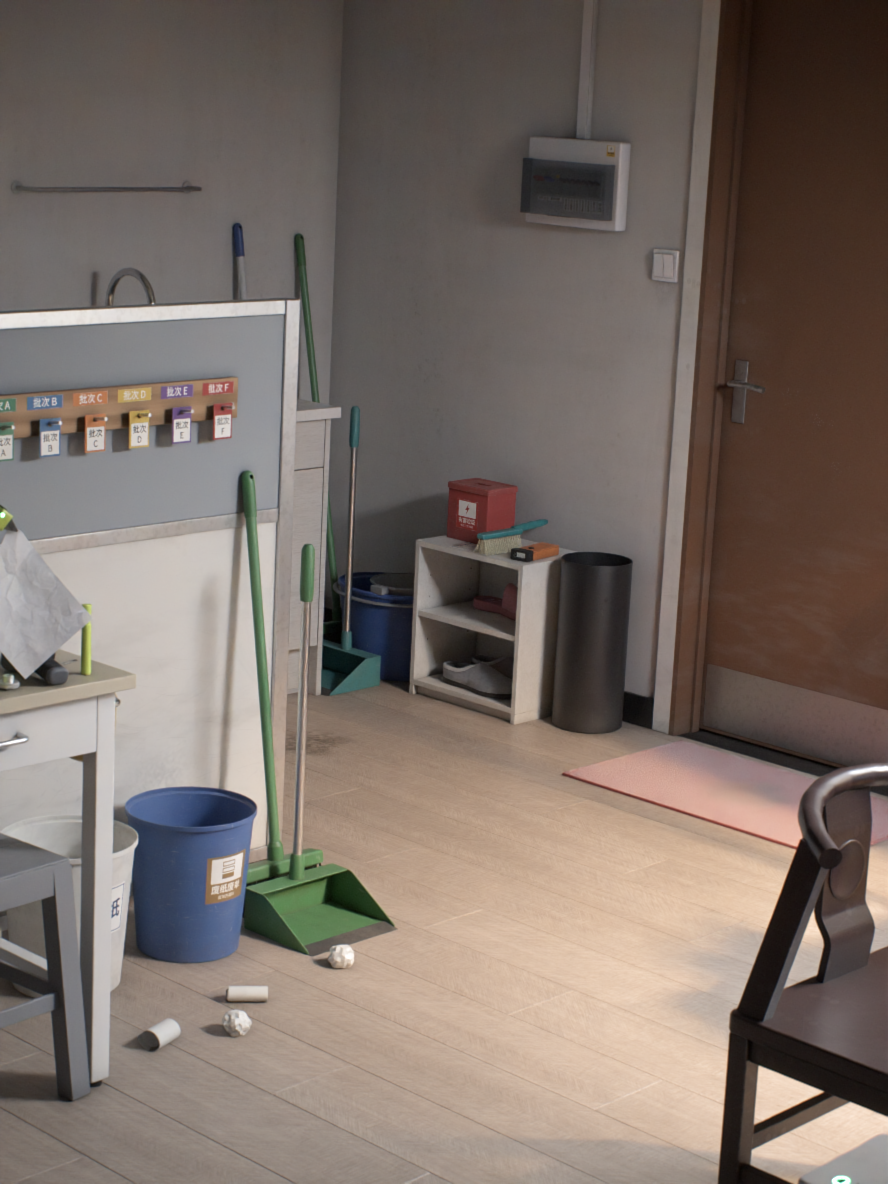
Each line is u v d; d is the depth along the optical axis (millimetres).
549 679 6688
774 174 6230
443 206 6955
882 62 5957
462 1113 4142
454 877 5344
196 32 6754
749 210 6300
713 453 6451
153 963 4753
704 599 6547
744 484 6427
